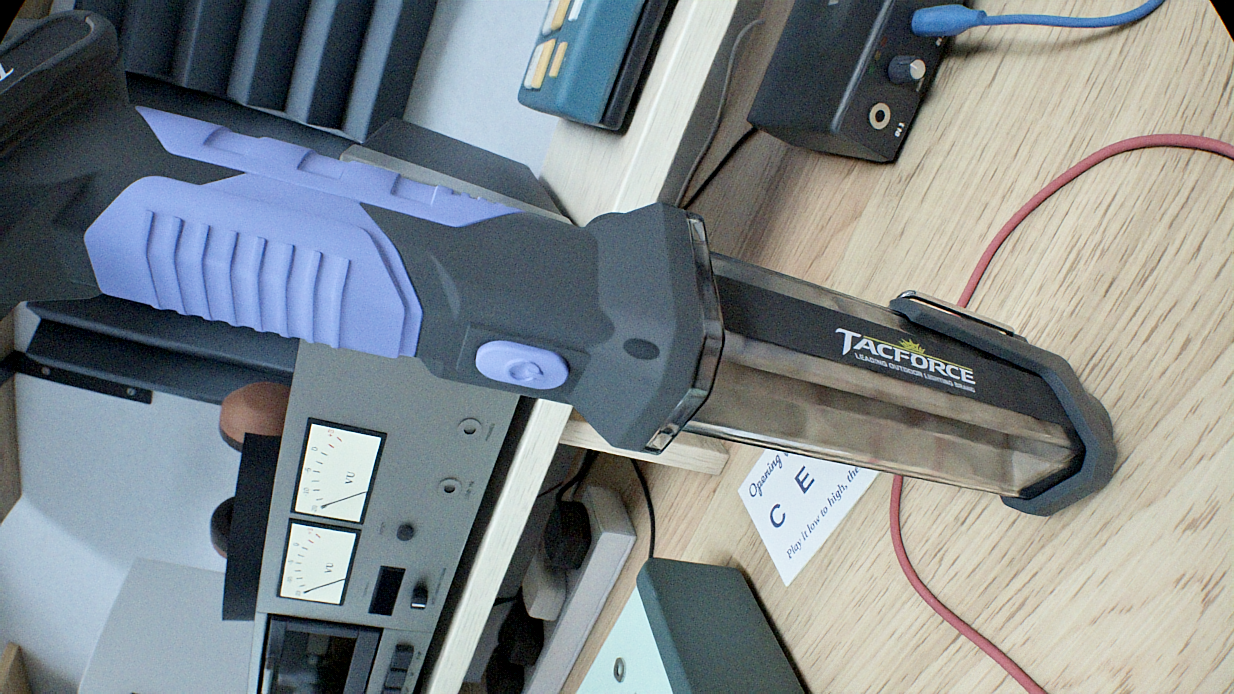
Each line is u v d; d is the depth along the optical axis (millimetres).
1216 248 171
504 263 126
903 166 321
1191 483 166
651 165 295
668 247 140
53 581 643
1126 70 210
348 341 125
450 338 127
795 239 398
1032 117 250
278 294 113
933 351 173
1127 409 191
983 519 233
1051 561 203
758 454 380
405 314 119
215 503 654
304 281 112
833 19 326
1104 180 214
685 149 611
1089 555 192
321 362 296
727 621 311
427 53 515
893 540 266
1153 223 194
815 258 374
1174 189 188
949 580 240
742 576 352
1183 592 160
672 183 623
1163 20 195
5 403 520
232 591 387
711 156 547
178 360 558
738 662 287
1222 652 142
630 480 539
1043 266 233
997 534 226
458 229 127
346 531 345
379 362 304
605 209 312
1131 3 209
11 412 536
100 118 107
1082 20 216
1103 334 205
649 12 282
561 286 128
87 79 108
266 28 443
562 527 500
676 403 130
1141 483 181
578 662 546
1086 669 181
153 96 450
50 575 638
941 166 296
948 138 295
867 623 272
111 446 594
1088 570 190
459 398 324
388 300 117
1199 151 180
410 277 119
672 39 280
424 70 520
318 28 458
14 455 555
